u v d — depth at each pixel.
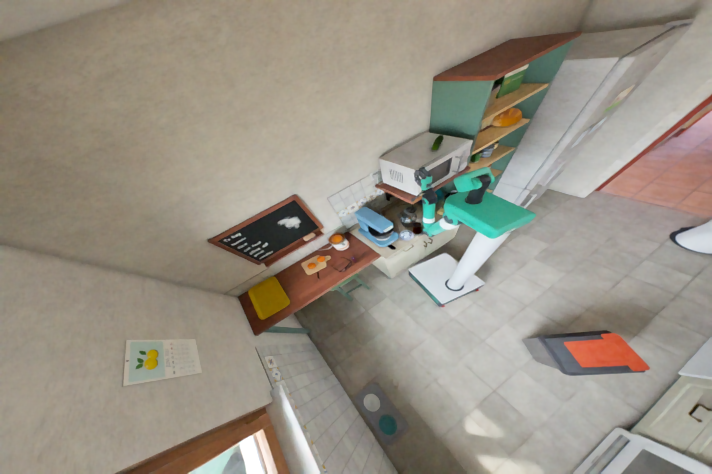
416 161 1.214
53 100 0.572
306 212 1.381
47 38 0.506
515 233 2.328
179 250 1.104
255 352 1.288
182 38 0.614
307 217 1.434
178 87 0.680
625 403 1.346
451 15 0.984
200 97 0.725
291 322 2.096
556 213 2.364
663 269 1.767
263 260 1.497
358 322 2.112
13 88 0.528
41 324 0.631
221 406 0.848
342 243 1.589
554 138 1.515
